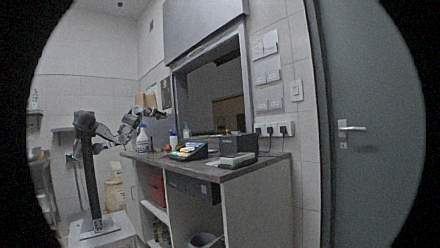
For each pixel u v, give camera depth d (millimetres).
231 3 1158
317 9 895
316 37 884
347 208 881
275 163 898
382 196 756
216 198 697
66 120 2103
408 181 667
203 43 1489
